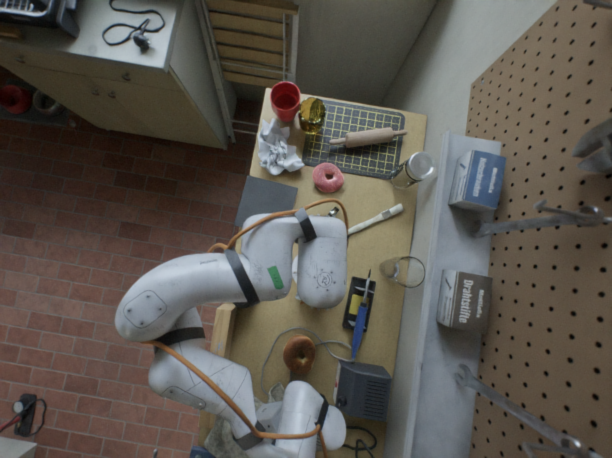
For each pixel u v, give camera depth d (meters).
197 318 0.527
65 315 1.584
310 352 0.719
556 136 0.346
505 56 0.473
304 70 1.353
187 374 0.416
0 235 1.625
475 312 0.380
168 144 1.688
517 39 0.450
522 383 0.334
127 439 1.522
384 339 0.751
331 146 0.800
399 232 0.781
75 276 1.605
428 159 0.676
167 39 0.897
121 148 1.685
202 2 0.968
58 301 1.592
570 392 0.279
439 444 0.400
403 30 1.035
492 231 0.388
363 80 1.352
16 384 1.546
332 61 1.259
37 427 1.524
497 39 0.543
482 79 0.531
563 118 0.340
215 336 0.681
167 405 1.540
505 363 0.364
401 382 0.701
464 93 0.634
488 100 0.500
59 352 1.565
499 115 0.463
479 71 0.587
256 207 0.767
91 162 1.674
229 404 0.350
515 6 0.505
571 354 0.284
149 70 0.912
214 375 0.435
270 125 0.761
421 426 0.403
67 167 1.669
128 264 1.616
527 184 0.379
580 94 0.323
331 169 0.770
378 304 0.761
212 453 0.690
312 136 0.803
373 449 0.724
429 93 0.843
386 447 0.722
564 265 0.307
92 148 1.681
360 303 0.708
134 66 0.904
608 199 0.274
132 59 0.889
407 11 0.957
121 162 1.674
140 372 1.557
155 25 0.901
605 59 0.301
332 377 0.741
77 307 1.589
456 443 0.401
